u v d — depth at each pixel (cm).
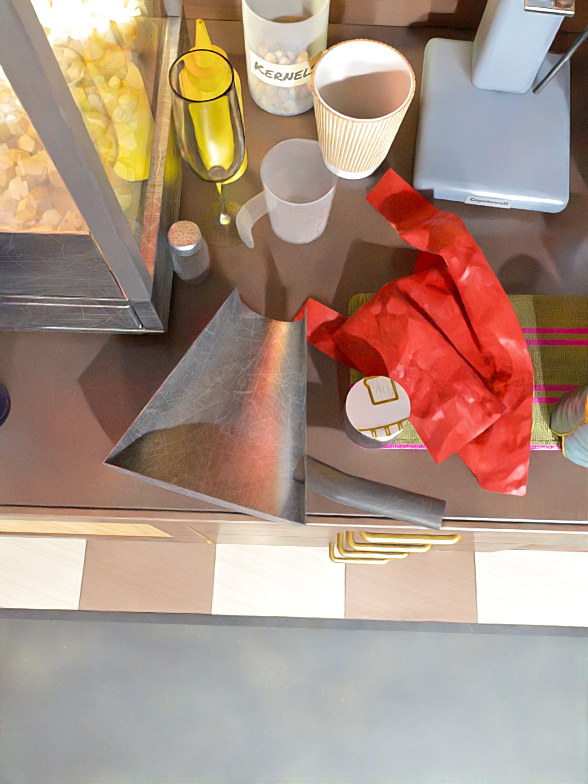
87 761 135.2
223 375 65.3
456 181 69.0
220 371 65.3
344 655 142.0
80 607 144.9
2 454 63.2
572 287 69.3
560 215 72.0
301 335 64.9
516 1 61.2
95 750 135.8
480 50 68.3
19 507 61.6
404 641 143.0
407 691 139.9
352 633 143.4
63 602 145.2
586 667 141.8
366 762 135.7
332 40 79.1
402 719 138.3
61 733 136.7
